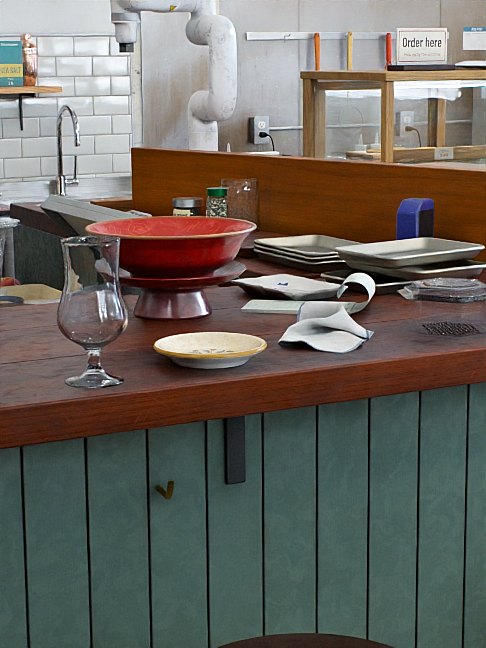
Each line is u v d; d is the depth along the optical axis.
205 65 5.926
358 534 2.202
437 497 2.261
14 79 5.436
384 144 3.696
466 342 2.011
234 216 3.219
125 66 5.766
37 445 1.932
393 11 6.300
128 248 2.134
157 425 1.763
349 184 2.956
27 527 1.945
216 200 2.936
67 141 5.705
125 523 2.013
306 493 2.146
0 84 5.408
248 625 2.137
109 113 5.767
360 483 2.188
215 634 2.112
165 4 3.752
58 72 5.641
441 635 2.311
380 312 2.244
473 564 2.318
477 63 3.963
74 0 5.628
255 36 5.997
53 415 1.697
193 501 2.058
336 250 2.475
